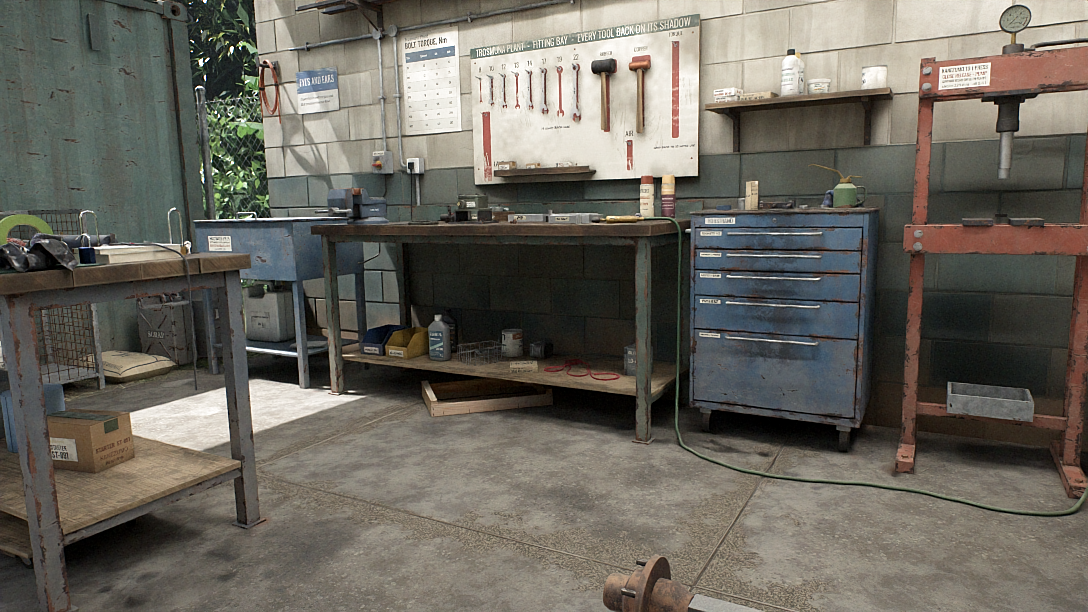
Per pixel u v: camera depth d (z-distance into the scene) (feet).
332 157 14.609
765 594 5.848
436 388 12.202
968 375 9.441
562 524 7.201
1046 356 8.982
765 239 8.957
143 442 7.827
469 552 6.666
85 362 14.076
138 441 7.865
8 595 6.096
